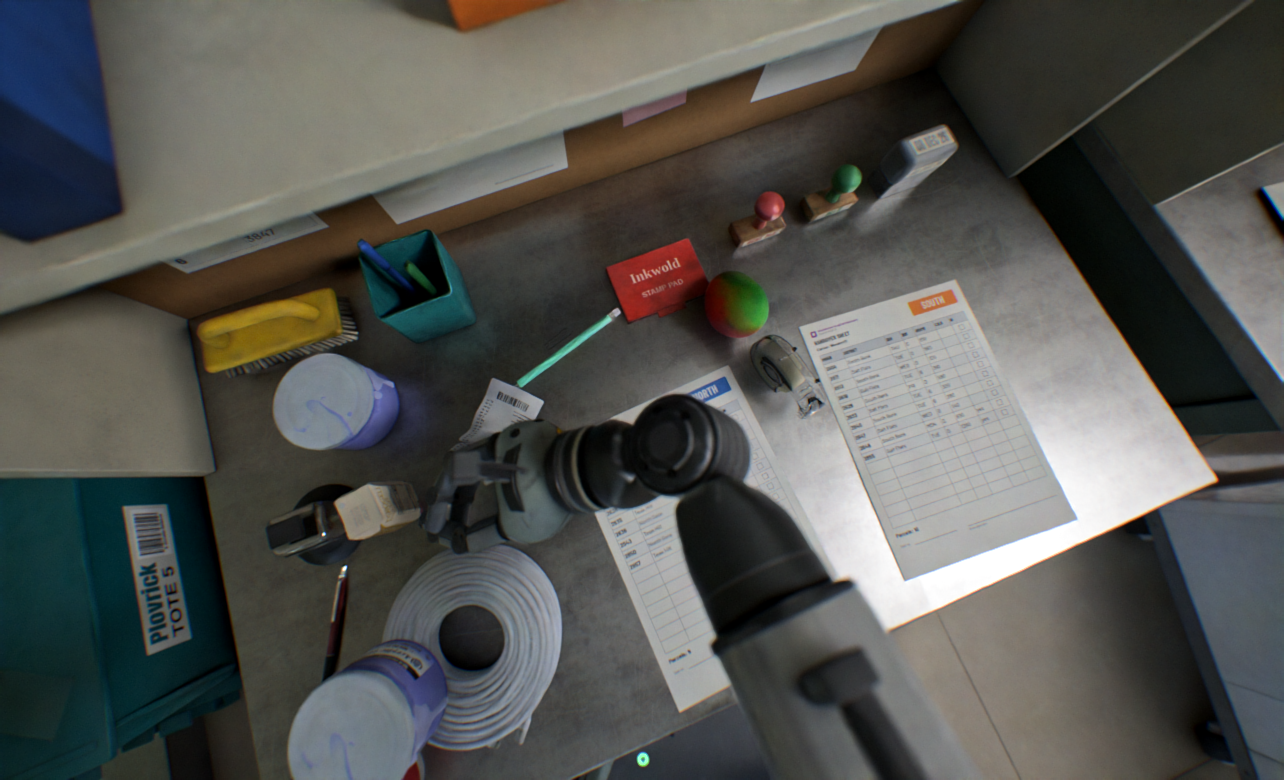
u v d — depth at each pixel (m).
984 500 0.547
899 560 0.531
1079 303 0.607
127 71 0.228
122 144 0.219
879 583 0.527
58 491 0.618
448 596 0.471
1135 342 0.662
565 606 0.519
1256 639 0.998
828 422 0.568
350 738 0.375
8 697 0.563
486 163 0.531
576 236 0.623
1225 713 1.064
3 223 0.194
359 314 0.596
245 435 0.559
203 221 0.211
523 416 0.564
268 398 0.570
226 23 0.235
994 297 0.608
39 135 0.183
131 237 0.208
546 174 0.589
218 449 0.555
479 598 0.469
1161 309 0.620
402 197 0.531
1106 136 0.592
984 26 0.606
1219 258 0.557
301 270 0.585
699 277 0.595
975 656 1.192
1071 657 1.193
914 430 0.565
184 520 0.778
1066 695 1.173
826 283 0.610
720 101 0.583
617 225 0.627
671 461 0.278
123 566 0.652
